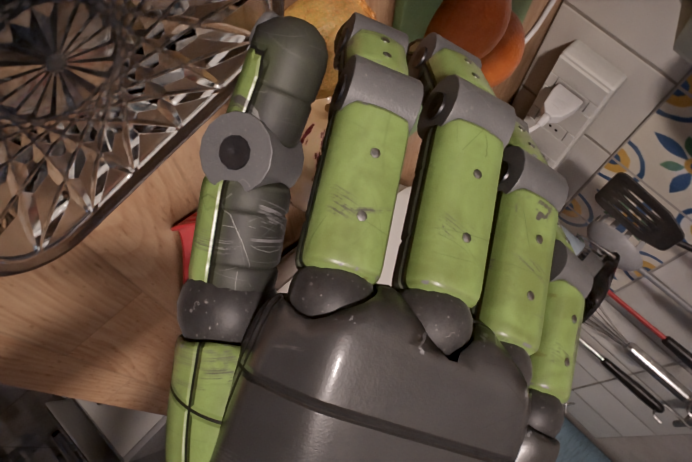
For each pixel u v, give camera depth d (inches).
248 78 4.53
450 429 4.27
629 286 35.02
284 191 4.76
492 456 4.43
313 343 3.97
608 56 24.50
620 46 23.70
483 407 4.34
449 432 4.27
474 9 14.91
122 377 18.48
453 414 4.26
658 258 31.05
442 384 4.20
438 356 4.18
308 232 4.34
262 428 4.07
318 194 4.42
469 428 4.32
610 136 27.63
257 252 4.67
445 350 4.29
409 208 4.81
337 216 4.24
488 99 4.99
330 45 10.17
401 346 4.07
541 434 4.99
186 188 12.97
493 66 18.92
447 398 4.23
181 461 4.52
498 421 4.40
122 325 15.68
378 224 4.33
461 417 4.28
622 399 46.69
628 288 35.25
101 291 13.50
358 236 4.23
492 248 5.05
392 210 4.45
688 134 24.07
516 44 18.84
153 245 13.74
